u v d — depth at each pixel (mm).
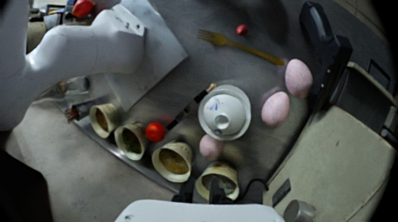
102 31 258
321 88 183
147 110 438
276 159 334
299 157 246
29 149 309
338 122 158
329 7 179
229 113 269
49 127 439
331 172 136
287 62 263
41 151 332
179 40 338
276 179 303
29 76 144
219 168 356
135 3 331
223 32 296
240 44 287
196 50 331
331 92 176
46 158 323
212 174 363
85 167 370
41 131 401
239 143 361
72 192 281
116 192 341
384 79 147
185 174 401
